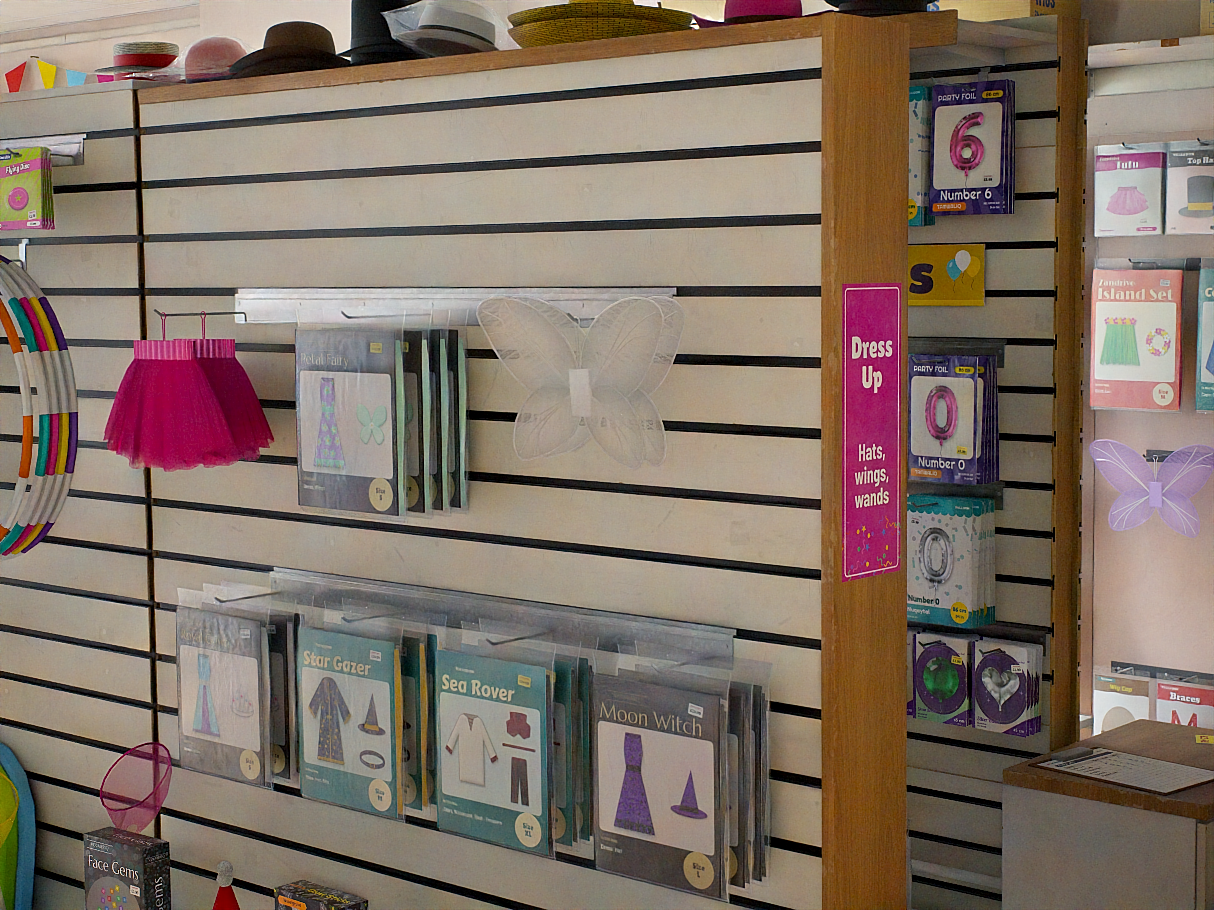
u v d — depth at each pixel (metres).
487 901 3.362
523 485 3.239
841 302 2.829
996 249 4.253
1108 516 5.780
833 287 2.814
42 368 3.812
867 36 2.843
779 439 2.899
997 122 4.160
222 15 7.469
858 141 2.840
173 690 3.886
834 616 2.856
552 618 3.215
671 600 3.054
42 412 3.806
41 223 3.828
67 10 8.479
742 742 2.870
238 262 3.664
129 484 3.930
